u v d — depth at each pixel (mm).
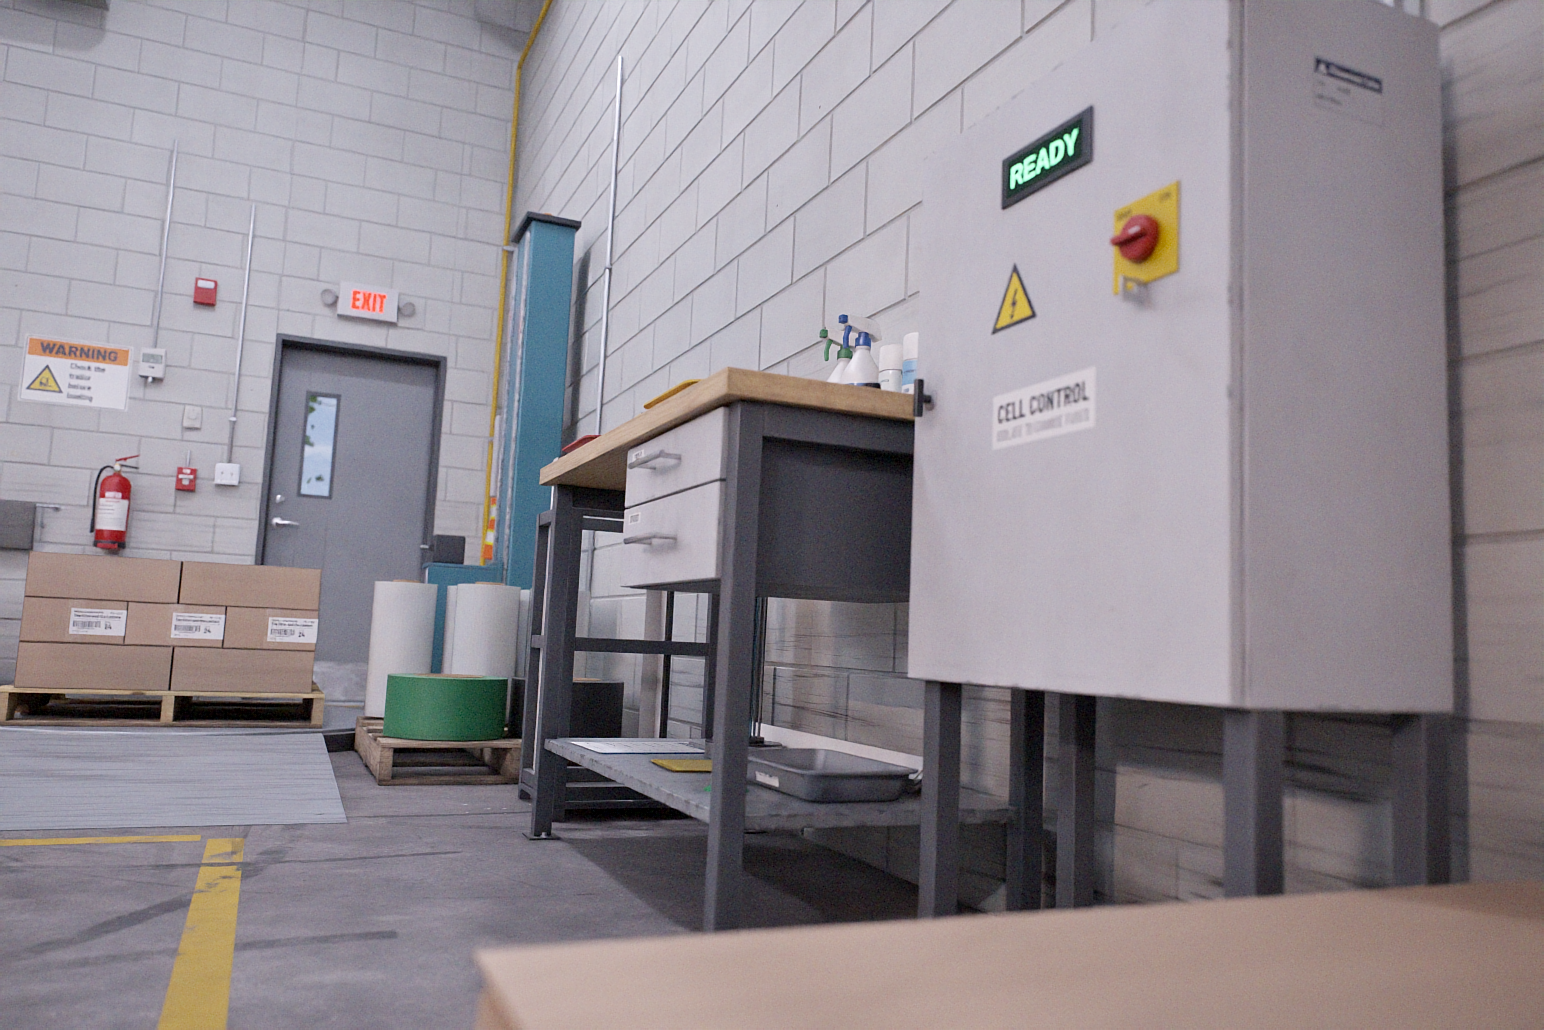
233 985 1435
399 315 6756
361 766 3702
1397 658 1173
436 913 1842
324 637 6573
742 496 1613
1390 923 873
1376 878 1325
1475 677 1239
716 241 3639
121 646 3885
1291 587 1119
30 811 2536
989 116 1546
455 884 2056
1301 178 1174
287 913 1800
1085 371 1312
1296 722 1446
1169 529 1167
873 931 777
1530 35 1244
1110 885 1730
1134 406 1232
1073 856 1664
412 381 6898
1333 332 1174
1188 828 1597
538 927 1783
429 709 3388
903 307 2474
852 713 2529
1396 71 1251
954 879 1577
